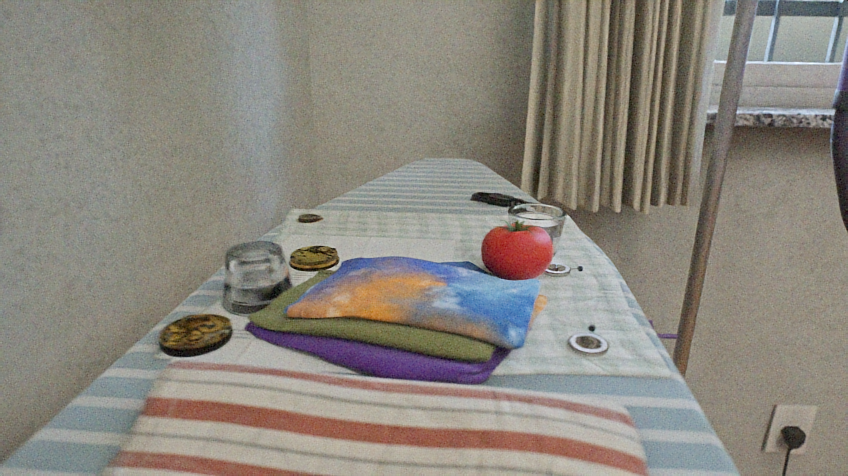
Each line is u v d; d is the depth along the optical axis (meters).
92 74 0.410
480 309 0.351
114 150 0.438
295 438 0.258
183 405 0.271
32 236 0.358
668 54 0.730
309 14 0.919
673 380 0.324
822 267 0.996
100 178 0.423
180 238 0.543
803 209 0.963
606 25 0.721
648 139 0.770
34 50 0.354
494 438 0.249
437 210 0.644
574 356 0.347
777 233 0.981
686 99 0.752
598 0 0.719
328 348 0.337
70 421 0.286
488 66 0.924
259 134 0.734
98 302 0.425
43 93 0.363
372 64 0.939
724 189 0.962
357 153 0.995
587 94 0.763
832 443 1.124
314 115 0.978
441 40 0.916
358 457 0.250
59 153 0.380
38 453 0.264
